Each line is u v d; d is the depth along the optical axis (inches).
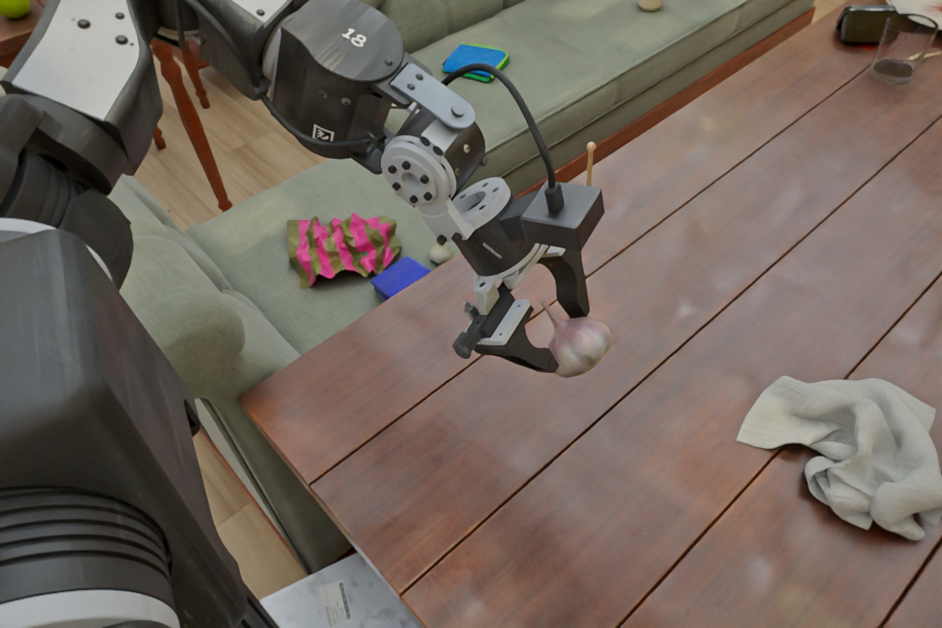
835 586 25.35
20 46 60.00
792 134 44.05
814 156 42.42
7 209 13.41
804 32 52.68
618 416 30.69
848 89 47.16
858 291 34.89
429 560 26.77
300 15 16.97
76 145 15.05
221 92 108.65
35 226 13.03
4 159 13.55
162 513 10.32
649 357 32.78
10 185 13.49
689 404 30.92
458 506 28.21
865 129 44.01
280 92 18.61
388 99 17.25
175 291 29.27
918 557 25.89
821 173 41.29
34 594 8.12
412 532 27.57
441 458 29.74
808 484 28.07
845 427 29.44
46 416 8.66
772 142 43.60
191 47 106.66
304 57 16.98
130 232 16.01
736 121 45.32
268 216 61.82
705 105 46.76
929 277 35.27
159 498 10.20
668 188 41.09
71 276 10.24
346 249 56.50
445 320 35.01
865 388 30.78
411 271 52.90
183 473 11.65
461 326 34.69
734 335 33.41
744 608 25.00
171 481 10.59
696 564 26.14
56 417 8.70
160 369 13.31
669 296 35.32
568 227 17.35
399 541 27.35
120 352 10.65
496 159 68.87
